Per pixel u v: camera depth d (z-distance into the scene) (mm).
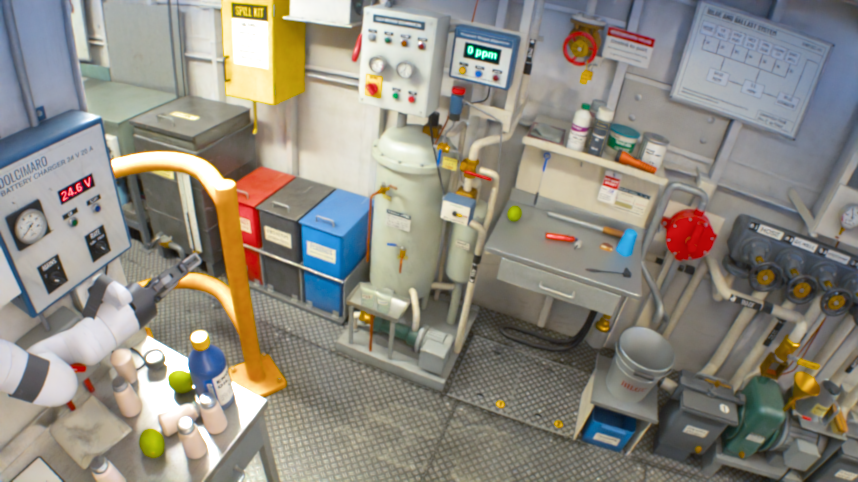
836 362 2165
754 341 2310
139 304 718
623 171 1762
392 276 2337
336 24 1942
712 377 1920
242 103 2730
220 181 1600
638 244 1969
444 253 2592
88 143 794
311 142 2700
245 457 1130
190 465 963
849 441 1697
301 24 2194
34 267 747
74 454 895
